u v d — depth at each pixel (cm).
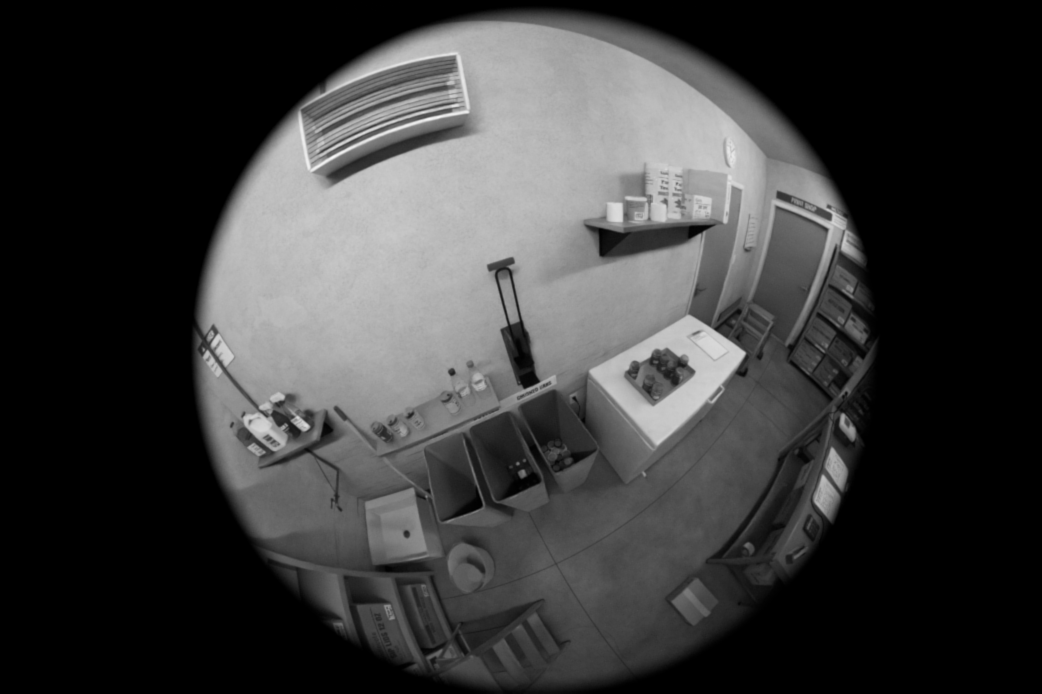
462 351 98.5
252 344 40.9
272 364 50.9
